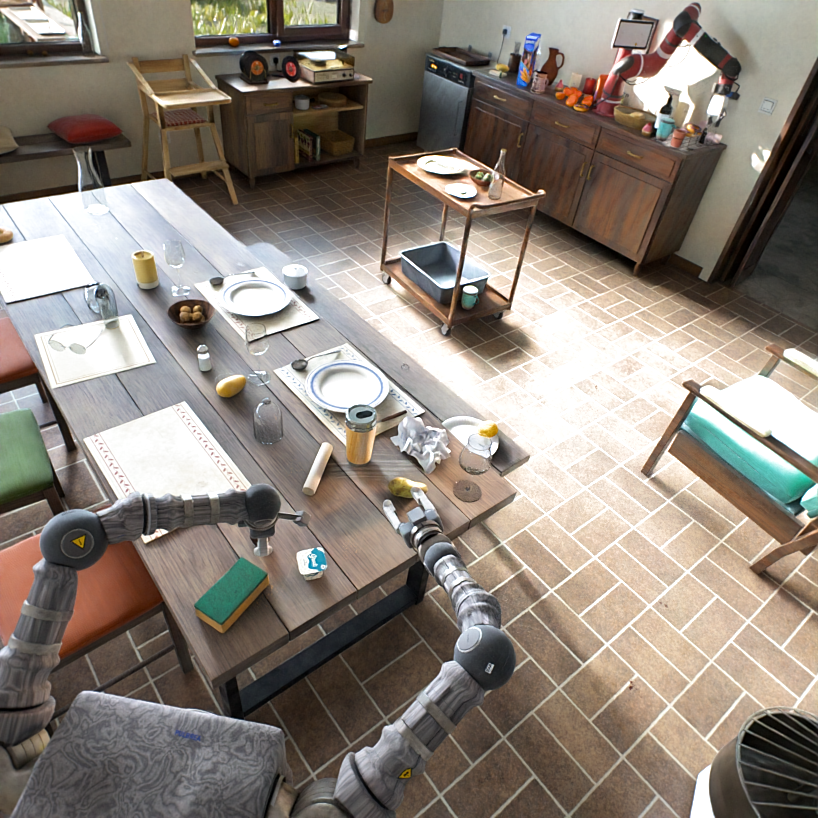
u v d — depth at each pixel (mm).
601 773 1881
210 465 1639
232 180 4863
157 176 4663
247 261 2465
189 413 1777
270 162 4716
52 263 2295
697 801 1790
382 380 1951
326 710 1934
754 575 2503
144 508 973
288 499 1587
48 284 2190
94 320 2069
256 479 1626
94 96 4108
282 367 1979
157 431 1711
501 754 1891
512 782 1836
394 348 2652
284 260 3117
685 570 2486
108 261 2356
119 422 1729
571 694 2055
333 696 1968
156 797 797
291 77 4531
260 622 1329
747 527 2694
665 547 2563
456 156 3593
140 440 1679
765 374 2840
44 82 3891
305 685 1984
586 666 2135
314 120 5198
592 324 3815
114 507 964
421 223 4637
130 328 2056
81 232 2500
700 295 4245
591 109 4255
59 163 4208
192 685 1947
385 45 5235
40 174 4175
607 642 2211
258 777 824
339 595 1397
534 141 4544
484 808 1777
